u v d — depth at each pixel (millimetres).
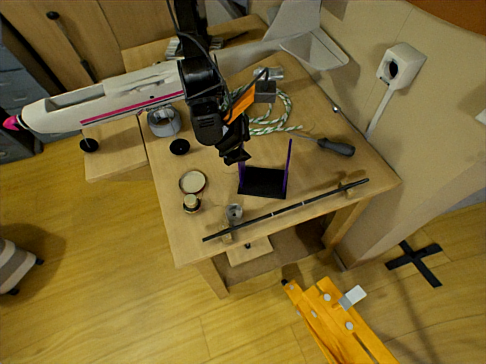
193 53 503
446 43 556
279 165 821
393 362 809
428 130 640
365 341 836
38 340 1363
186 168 846
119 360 1278
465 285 1331
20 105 1771
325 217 1350
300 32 832
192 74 502
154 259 1520
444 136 610
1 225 1730
